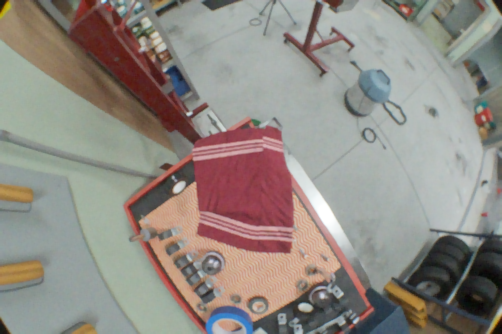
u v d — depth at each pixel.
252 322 0.323
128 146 0.642
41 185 0.173
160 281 0.375
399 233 1.226
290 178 0.392
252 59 1.603
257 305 0.340
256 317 0.333
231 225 0.379
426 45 1.704
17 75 0.122
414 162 1.342
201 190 0.396
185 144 1.457
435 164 1.321
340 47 1.623
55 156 0.242
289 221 0.366
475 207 1.146
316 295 0.296
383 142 1.394
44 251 0.126
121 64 0.352
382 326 0.345
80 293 0.149
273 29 1.694
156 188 0.403
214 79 1.572
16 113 0.132
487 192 1.054
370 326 0.376
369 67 1.564
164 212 0.390
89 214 0.285
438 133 1.387
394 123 1.427
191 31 1.748
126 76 0.397
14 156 0.122
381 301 0.448
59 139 0.269
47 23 0.208
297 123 1.454
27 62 0.152
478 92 1.523
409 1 1.542
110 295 0.204
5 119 0.099
